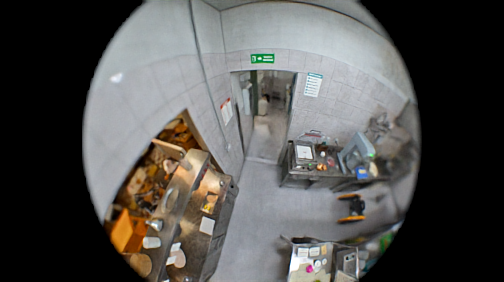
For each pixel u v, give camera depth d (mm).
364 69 471
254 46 767
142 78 216
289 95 3607
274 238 1222
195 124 689
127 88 160
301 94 1044
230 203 1454
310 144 1322
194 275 352
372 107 686
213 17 457
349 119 1000
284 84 4639
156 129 362
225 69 971
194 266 437
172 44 289
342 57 536
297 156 1190
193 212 930
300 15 405
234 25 606
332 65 654
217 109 989
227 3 372
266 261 918
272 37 657
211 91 819
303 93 1025
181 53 378
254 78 2950
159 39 202
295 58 761
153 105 319
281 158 2150
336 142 1302
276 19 502
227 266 849
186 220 838
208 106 822
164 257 223
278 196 1812
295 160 1189
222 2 344
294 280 343
